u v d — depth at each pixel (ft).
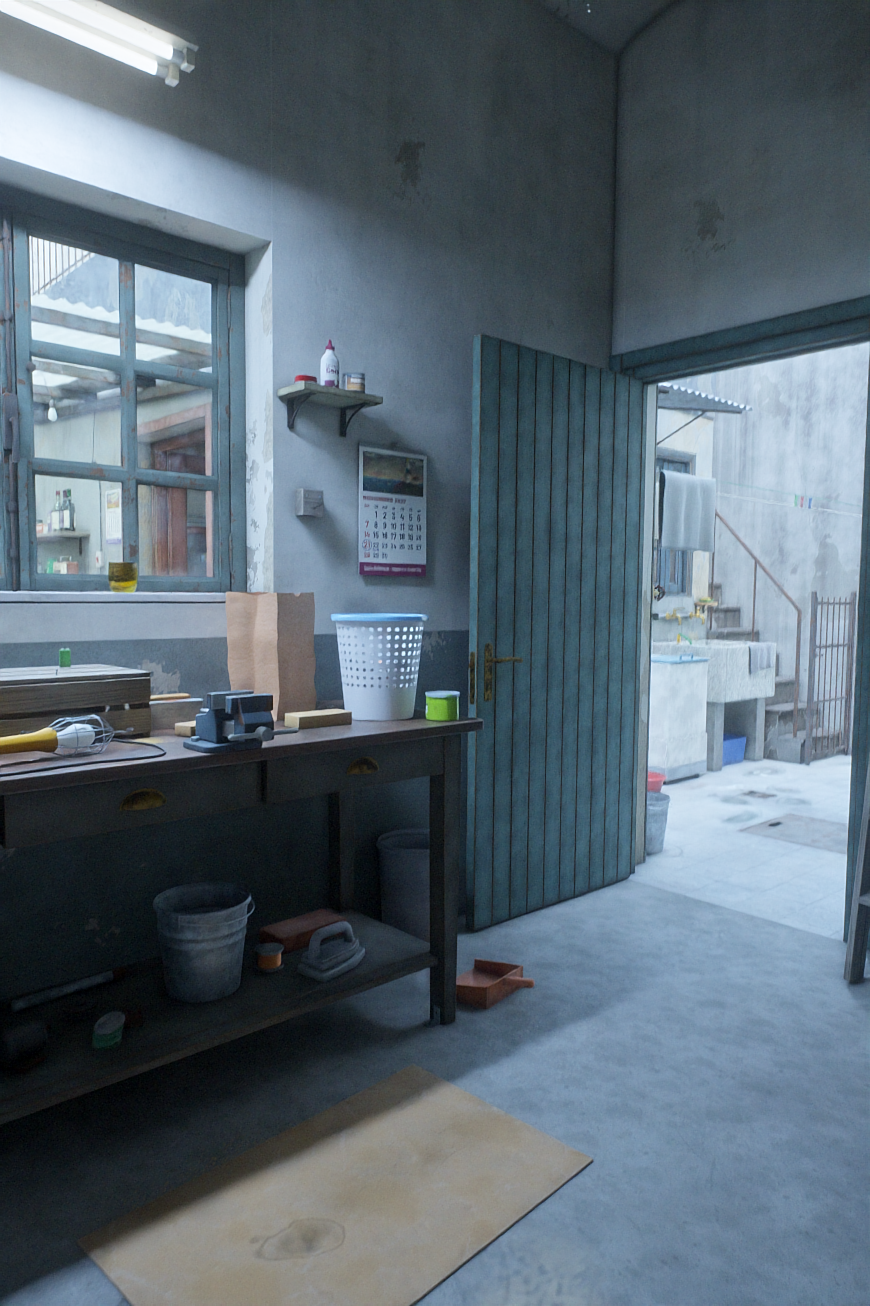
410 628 8.663
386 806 10.302
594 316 12.280
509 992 9.000
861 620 10.188
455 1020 8.465
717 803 17.453
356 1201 5.903
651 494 13.098
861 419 22.348
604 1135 6.682
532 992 9.077
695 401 18.965
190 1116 6.877
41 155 7.377
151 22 6.776
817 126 10.319
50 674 6.766
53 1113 6.900
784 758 21.839
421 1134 6.642
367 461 9.792
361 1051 7.876
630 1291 5.186
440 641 10.712
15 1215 5.770
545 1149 6.475
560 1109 7.015
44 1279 5.236
